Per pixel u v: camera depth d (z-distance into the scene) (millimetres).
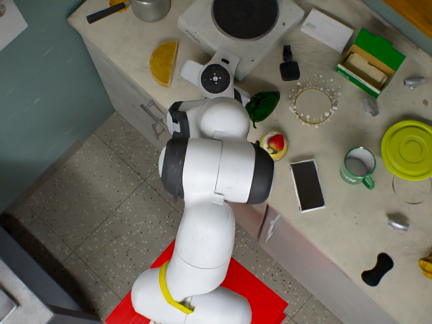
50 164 2680
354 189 1804
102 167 2759
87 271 2648
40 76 2112
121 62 1908
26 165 2507
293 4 1886
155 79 1867
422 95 1873
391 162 1791
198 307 1359
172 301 1327
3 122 2136
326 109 1865
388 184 1807
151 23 1939
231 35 1854
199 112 1340
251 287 1751
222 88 1549
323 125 1852
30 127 2310
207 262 1232
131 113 2489
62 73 2212
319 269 2092
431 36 1406
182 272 1272
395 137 1802
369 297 1867
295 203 1795
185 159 1210
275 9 1870
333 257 1756
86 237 2683
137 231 2688
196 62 1750
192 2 1955
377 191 1802
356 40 1833
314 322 2588
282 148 1777
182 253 1244
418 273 1743
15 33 1566
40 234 2688
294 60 1904
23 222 2702
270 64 1902
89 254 2665
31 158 2497
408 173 1782
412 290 1732
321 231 1775
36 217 2707
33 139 2396
